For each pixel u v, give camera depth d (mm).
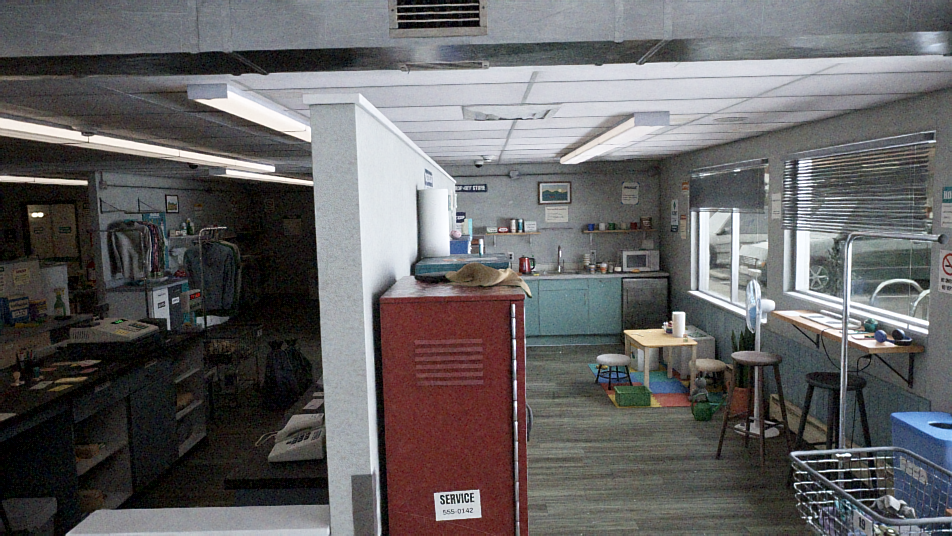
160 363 4415
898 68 2776
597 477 4374
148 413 4242
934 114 3445
